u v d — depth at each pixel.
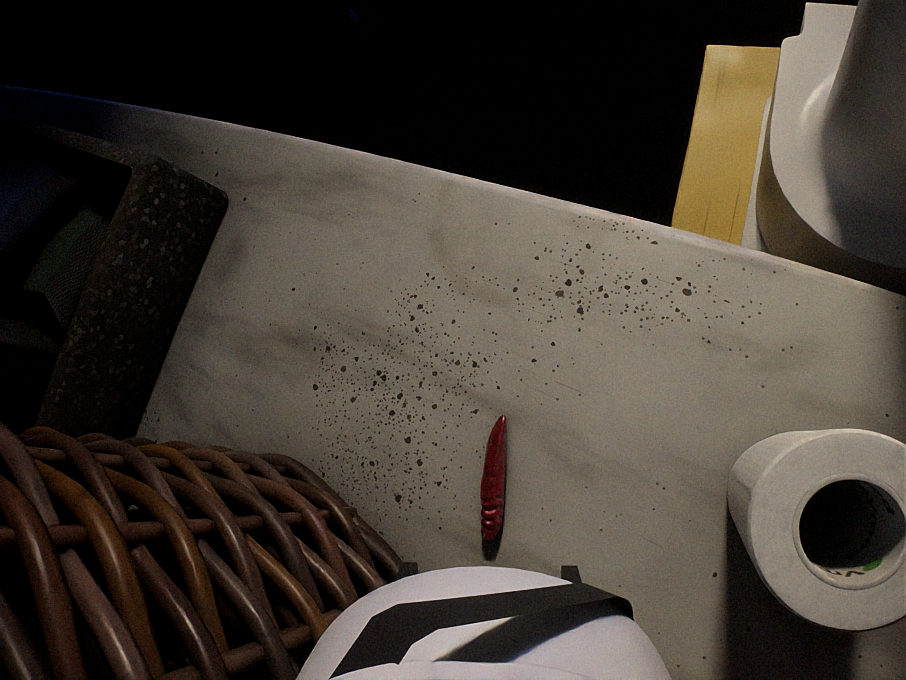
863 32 0.151
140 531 0.131
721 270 0.191
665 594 0.176
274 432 0.261
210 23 1.313
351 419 0.244
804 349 0.174
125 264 0.267
